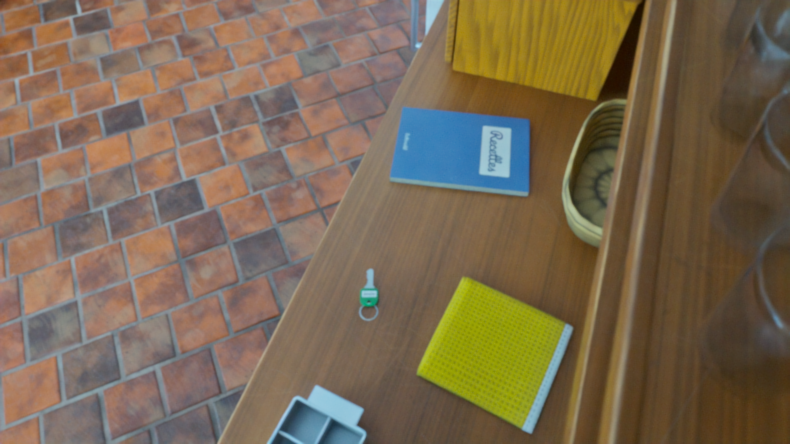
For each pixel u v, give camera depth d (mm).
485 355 678
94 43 2348
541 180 834
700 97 435
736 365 318
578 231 745
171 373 1578
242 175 1963
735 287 345
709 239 364
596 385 312
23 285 1732
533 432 638
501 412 644
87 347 1620
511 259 761
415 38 1744
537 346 682
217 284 1730
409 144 858
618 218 373
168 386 1558
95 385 1560
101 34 2379
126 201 1902
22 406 1529
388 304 725
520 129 874
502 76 942
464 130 873
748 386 312
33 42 2358
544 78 917
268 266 1764
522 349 682
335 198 1905
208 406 1532
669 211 376
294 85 2205
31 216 1871
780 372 316
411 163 838
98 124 2098
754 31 478
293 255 1785
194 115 2119
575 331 704
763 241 363
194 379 1568
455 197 818
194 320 1665
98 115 2128
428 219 797
